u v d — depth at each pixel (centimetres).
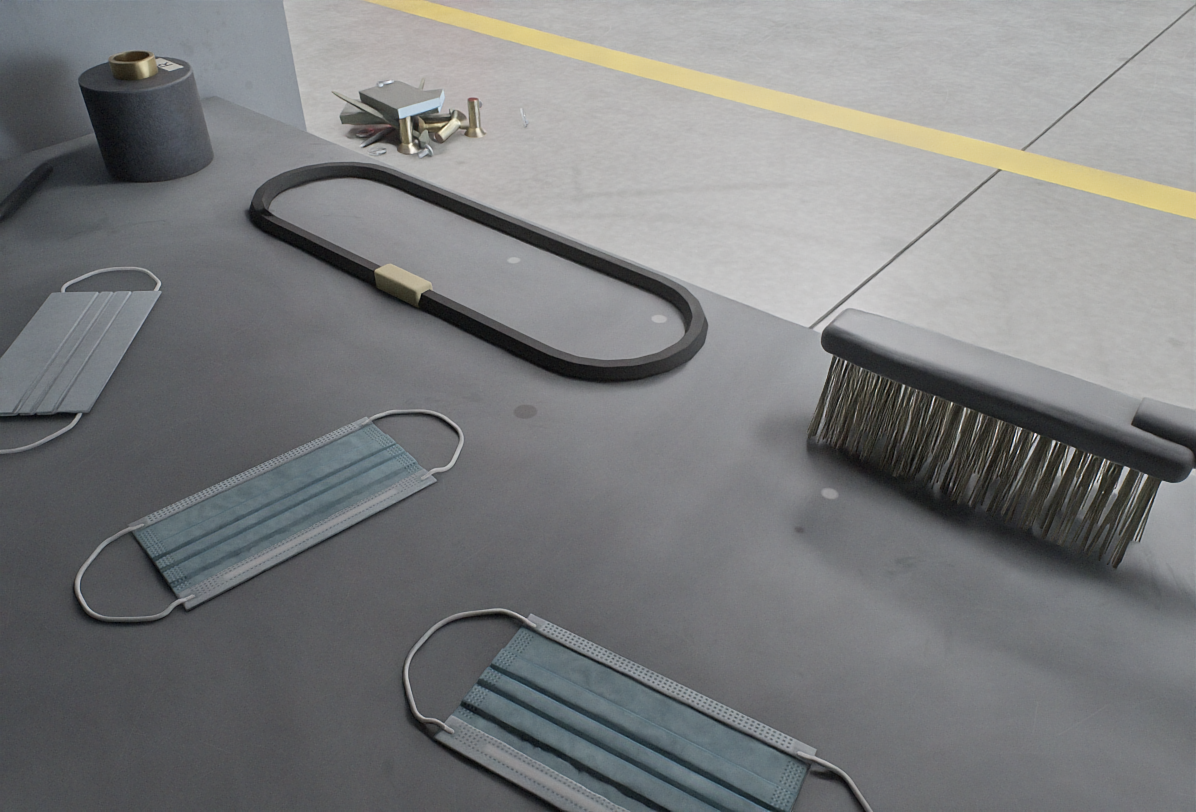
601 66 155.4
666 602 40.5
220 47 87.5
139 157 72.4
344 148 79.2
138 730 35.7
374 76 151.3
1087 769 34.5
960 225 110.5
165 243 66.0
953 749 35.1
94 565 42.3
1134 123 134.7
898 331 46.2
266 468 47.1
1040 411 41.6
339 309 59.2
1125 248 106.0
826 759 34.7
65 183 73.5
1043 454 44.2
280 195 72.1
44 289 61.0
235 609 40.3
